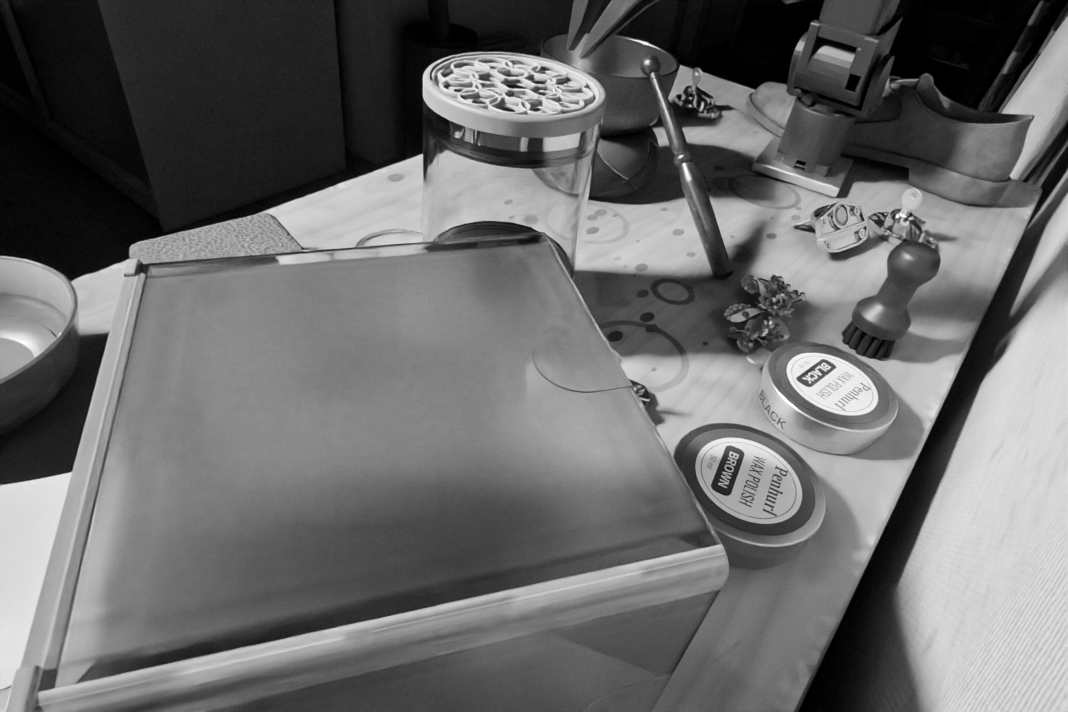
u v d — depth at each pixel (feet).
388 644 0.444
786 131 2.201
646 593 0.495
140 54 4.964
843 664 1.201
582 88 1.203
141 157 5.370
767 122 2.521
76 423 1.143
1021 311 1.699
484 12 6.933
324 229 1.687
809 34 1.920
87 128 6.190
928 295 1.760
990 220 2.154
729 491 1.078
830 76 1.954
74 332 1.102
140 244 1.378
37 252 5.402
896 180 2.319
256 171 6.210
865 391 1.306
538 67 1.266
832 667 1.282
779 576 1.061
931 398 1.438
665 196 2.032
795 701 0.912
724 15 11.334
